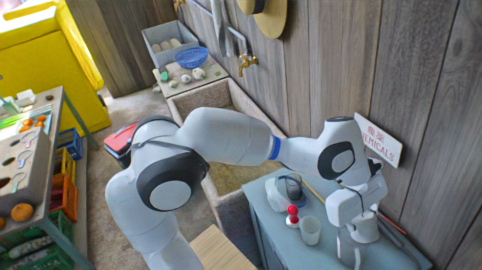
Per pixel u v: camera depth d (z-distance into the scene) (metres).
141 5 3.537
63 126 3.242
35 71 2.860
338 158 0.692
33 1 3.751
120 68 3.835
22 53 2.736
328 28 1.002
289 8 1.187
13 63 2.740
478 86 0.598
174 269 0.674
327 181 1.250
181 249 0.720
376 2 0.763
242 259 1.069
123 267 2.033
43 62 2.856
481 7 0.542
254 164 0.602
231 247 1.112
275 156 0.754
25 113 2.368
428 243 0.923
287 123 1.653
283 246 1.058
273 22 1.284
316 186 1.239
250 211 1.409
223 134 0.538
